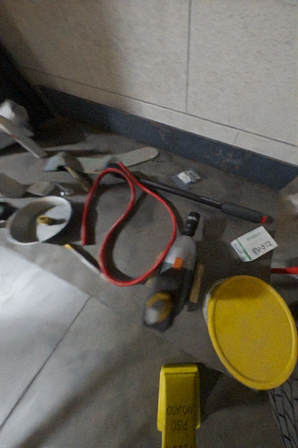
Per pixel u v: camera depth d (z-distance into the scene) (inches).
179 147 17.07
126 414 29.52
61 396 30.18
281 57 9.07
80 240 11.92
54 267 10.75
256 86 10.72
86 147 17.99
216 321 6.54
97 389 31.00
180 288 4.27
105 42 12.34
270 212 14.69
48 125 19.84
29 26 13.82
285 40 8.47
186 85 12.57
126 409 29.86
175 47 10.75
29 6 12.41
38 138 18.28
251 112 12.27
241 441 28.73
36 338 34.51
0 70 18.48
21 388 30.38
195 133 14.91
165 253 10.04
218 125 14.39
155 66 12.32
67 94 17.43
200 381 32.63
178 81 12.56
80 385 31.13
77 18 11.72
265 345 6.22
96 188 14.80
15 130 13.59
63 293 39.53
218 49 9.91
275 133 12.88
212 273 11.27
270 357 6.03
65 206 13.19
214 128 14.83
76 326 36.13
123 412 29.63
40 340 34.37
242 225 13.69
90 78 15.84
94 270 10.45
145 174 16.28
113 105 17.67
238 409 30.86
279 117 11.76
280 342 6.31
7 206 13.08
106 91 16.40
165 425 21.90
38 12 12.51
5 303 37.56
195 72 11.53
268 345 6.23
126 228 12.75
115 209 13.67
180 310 7.90
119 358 33.68
